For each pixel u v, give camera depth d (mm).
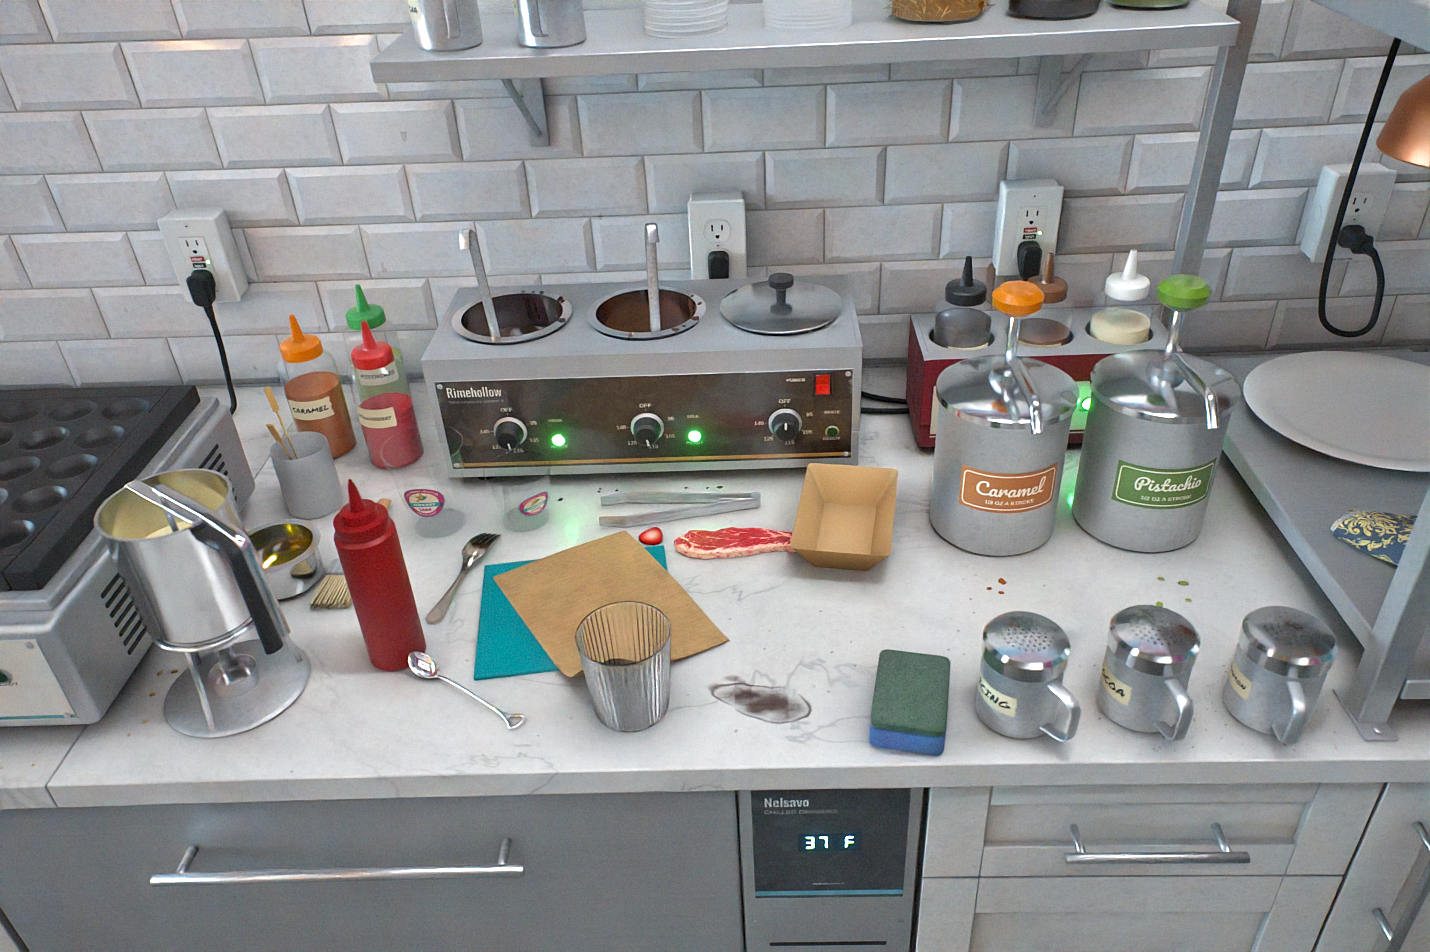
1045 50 1081
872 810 994
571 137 1359
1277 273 1450
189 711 1014
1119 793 976
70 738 1000
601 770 939
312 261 1457
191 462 1151
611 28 1184
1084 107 1332
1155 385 1089
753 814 999
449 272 1464
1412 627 881
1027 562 1151
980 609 1091
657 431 1240
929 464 1316
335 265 1460
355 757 964
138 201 1414
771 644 1061
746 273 1415
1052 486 1127
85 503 1013
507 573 1164
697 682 1022
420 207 1413
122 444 1100
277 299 1489
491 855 1037
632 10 1262
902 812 995
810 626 1081
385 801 995
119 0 1279
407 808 1000
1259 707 930
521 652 1062
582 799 991
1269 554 1145
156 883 1000
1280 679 905
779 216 1414
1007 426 1063
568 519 1252
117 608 1012
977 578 1132
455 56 1100
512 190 1398
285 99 1340
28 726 1015
